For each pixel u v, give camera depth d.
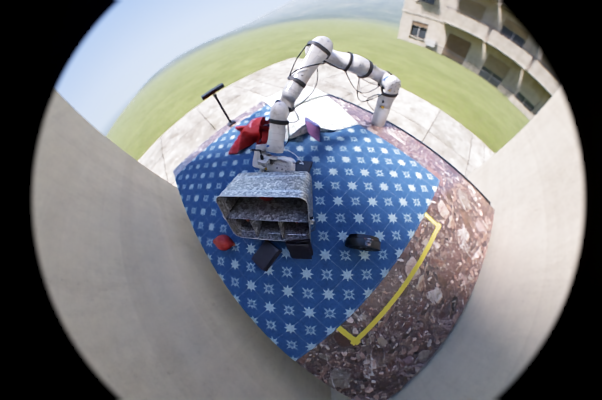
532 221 0.220
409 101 2.148
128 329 0.151
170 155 2.136
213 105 2.686
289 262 0.543
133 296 0.251
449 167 0.649
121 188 0.471
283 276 0.522
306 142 0.784
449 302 0.385
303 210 0.480
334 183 0.665
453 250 0.475
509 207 0.410
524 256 0.206
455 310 0.361
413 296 0.433
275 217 0.460
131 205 0.503
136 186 0.618
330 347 0.390
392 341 0.368
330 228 0.584
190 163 0.834
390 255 0.514
